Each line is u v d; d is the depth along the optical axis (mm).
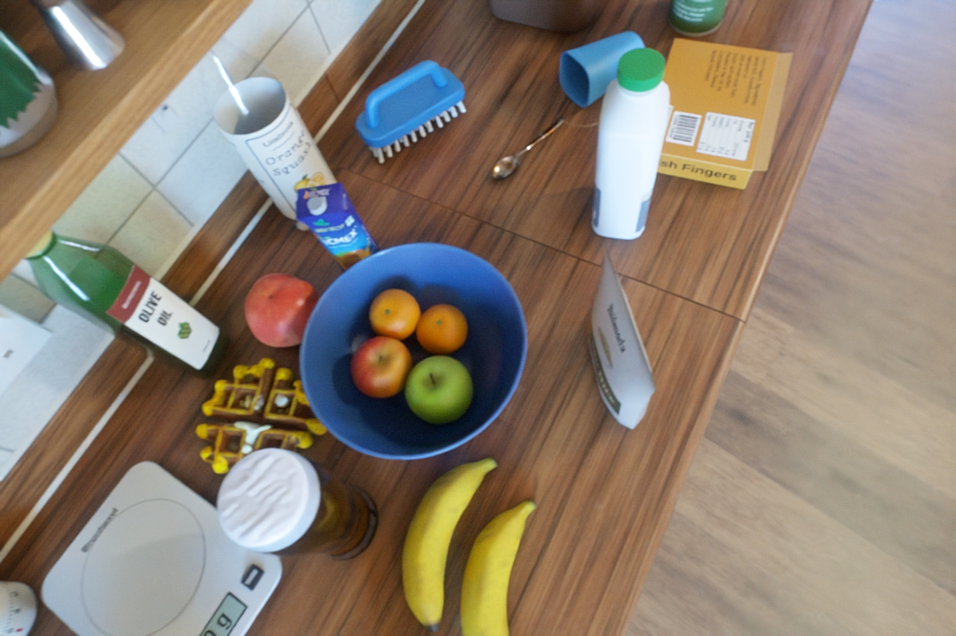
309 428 629
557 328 664
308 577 587
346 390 633
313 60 780
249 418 643
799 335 1553
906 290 1566
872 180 1715
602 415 617
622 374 519
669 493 577
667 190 721
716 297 655
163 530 605
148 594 581
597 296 554
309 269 740
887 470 1392
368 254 667
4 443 601
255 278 745
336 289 630
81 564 602
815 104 746
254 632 573
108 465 665
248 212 767
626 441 603
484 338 650
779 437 1453
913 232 1632
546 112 797
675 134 712
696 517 1402
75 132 342
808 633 1278
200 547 593
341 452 636
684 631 1309
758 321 1583
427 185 771
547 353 653
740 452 1450
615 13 858
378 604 569
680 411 609
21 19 395
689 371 625
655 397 618
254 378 664
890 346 1511
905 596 1284
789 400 1487
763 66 738
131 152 602
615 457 598
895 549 1323
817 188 1727
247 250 765
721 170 693
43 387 616
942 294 1550
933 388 1455
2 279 327
